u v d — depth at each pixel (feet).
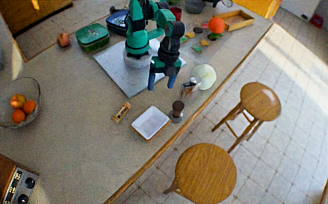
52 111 2.233
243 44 3.342
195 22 3.536
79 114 2.243
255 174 4.772
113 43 3.081
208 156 2.991
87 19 8.756
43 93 2.388
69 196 1.661
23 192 1.428
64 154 1.923
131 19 2.142
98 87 2.510
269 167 4.897
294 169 4.847
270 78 7.076
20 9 6.901
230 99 6.278
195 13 3.869
